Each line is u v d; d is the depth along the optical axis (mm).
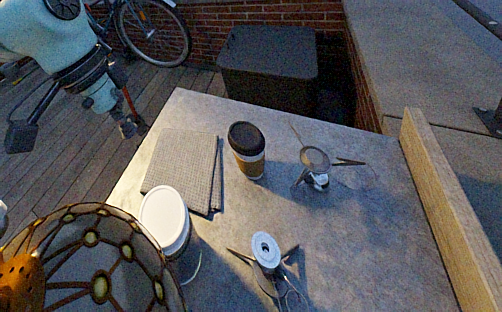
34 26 212
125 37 1890
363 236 314
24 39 224
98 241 170
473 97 517
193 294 312
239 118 542
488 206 365
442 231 277
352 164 327
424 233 301
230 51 1184
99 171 1423
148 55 2393
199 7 1732
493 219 352
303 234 334
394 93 581
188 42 1502
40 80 2766
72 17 236
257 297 294
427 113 516
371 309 262
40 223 189
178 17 1449
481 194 379
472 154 428
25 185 1489
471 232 239
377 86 612
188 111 607
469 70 577
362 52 737
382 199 342
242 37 1270
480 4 1764
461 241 242
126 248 173
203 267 333
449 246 264
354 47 984
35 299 133
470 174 405
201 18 1771
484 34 1505
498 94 508
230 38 1297
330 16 1263
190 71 2065
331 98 1410
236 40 1261
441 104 524
